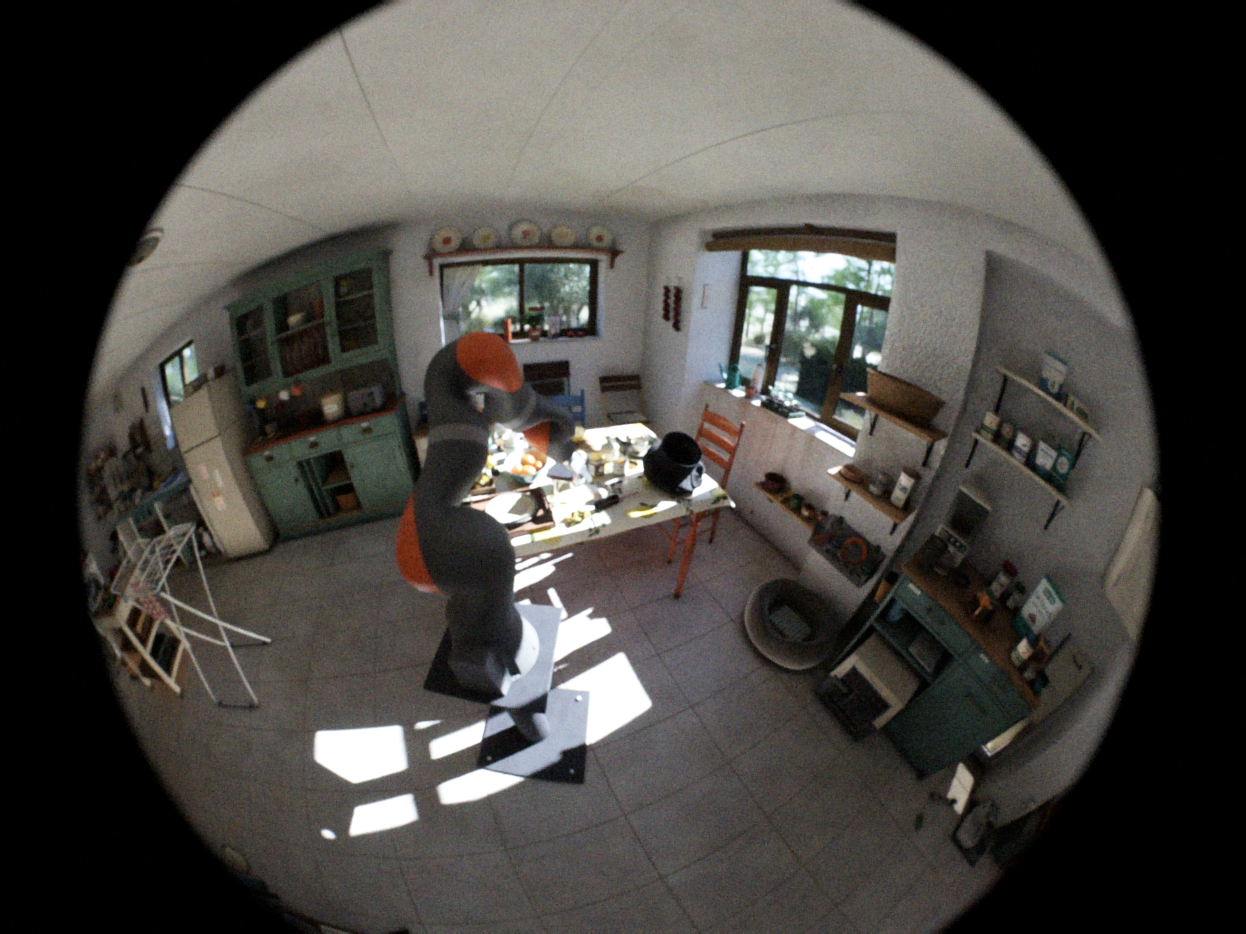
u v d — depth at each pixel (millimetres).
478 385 676
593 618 1774
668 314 2543
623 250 2488
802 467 1985
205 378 1031
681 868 694
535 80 415
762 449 2292
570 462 1149
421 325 2156
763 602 1668
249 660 1003
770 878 587
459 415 602
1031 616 521
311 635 1342
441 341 2303
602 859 735
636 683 1450
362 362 1861
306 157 336
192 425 958
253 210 395
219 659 865
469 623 624
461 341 624
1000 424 758
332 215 976
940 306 769
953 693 724
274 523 1927
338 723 980
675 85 452
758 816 856
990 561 866
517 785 980
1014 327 546
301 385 1831
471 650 632
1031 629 502
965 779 587
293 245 1085
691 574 2086
